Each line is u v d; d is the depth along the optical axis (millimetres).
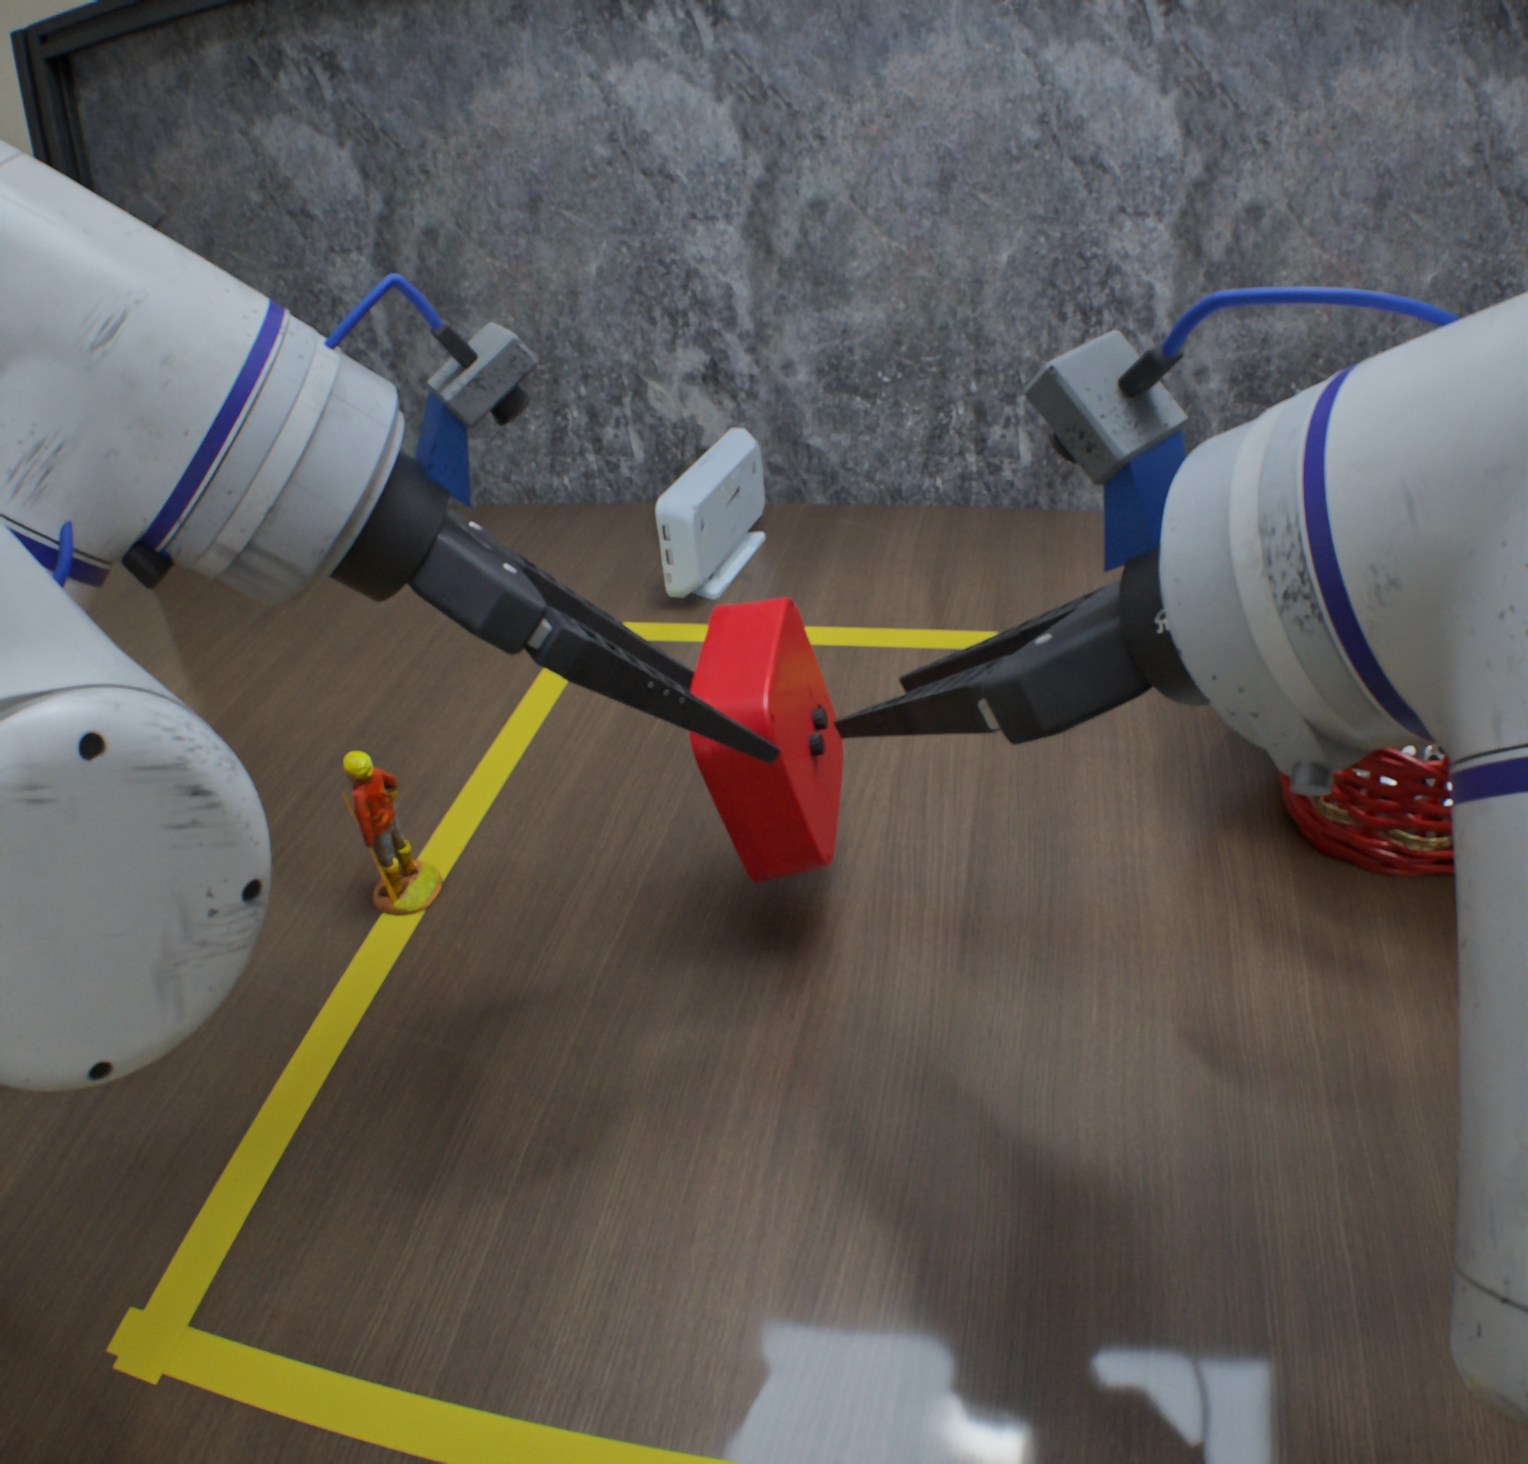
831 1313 443
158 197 1015
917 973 596
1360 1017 542
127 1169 509
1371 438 243
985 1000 577
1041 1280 447
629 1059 561
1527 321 213
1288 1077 518
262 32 909
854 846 682
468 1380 423
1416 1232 440
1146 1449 381
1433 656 239
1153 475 333
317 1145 523
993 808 702
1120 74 827
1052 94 847
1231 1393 395
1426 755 663
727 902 650
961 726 409
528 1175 507
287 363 368
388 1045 575
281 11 896
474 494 1148
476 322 1044
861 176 913
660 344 1027
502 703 838
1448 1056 515
